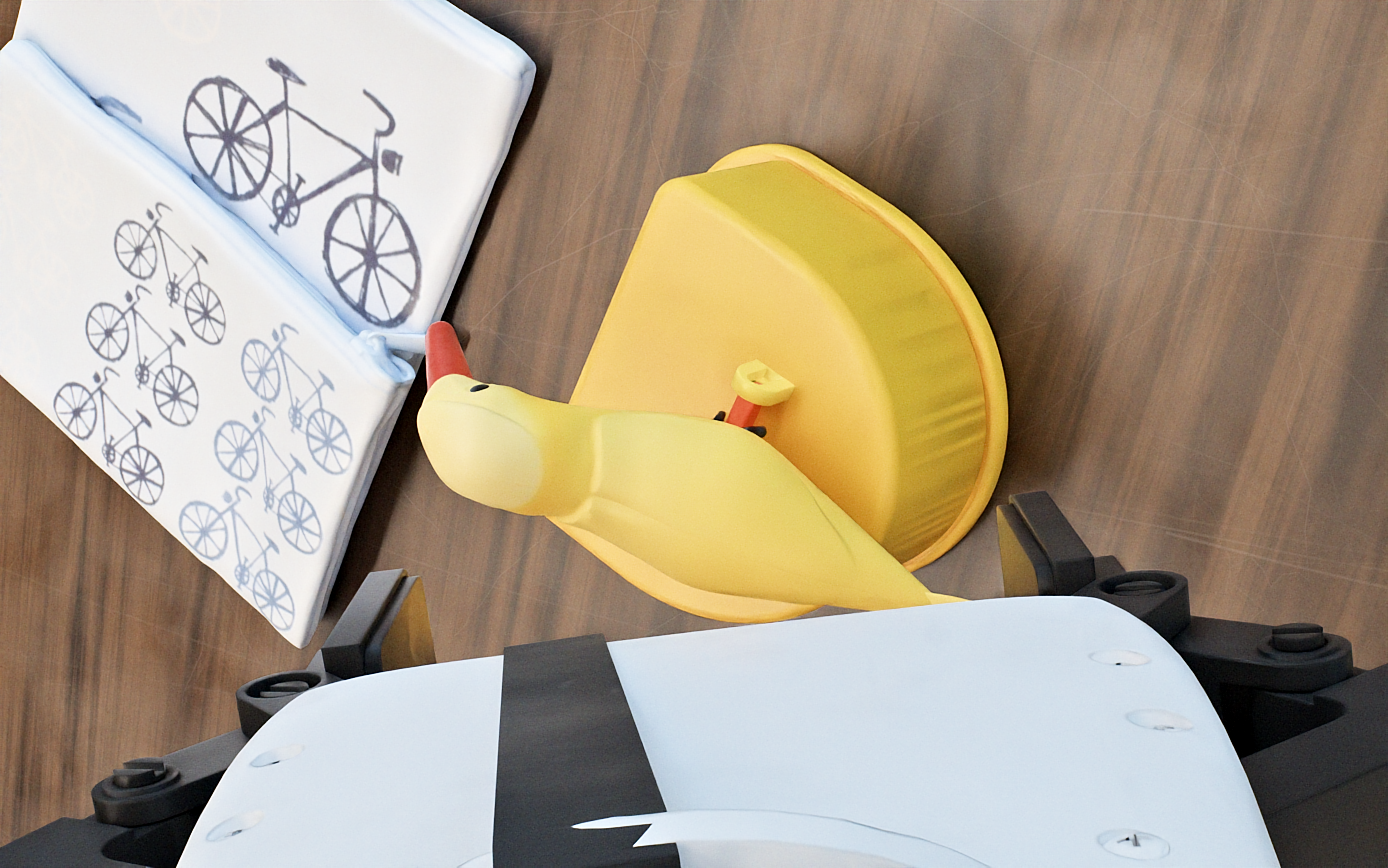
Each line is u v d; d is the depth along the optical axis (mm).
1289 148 386
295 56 524
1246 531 408
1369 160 377
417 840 161
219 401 567
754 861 121
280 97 534
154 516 591
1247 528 408
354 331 536
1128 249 410
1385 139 374
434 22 493
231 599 604
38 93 579
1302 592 404
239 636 606
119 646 643
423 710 199
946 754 165
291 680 249
